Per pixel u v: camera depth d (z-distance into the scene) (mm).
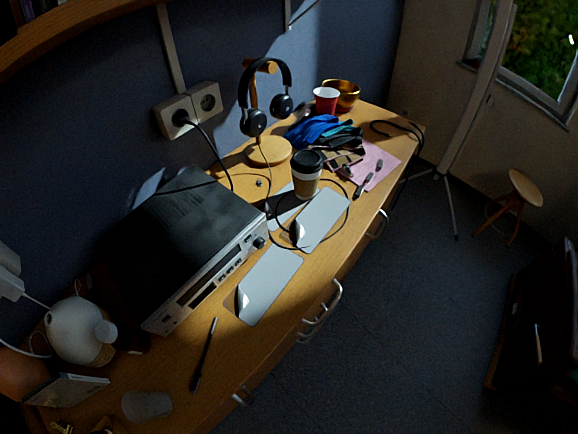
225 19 383
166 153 470
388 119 733
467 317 971
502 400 597
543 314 564
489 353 805
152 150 437
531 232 1221
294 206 502
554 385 297
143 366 297
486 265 1149
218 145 586
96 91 277
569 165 735
